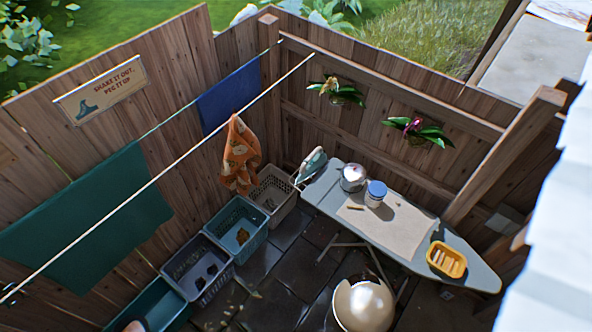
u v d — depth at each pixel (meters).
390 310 1.719
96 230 1.417
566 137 0.533
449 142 1.623
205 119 1.645
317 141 2.372
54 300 1.612
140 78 1.374
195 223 2.338
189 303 2.363
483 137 1.483
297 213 2.832
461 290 2.210
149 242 2.006
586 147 0.509
